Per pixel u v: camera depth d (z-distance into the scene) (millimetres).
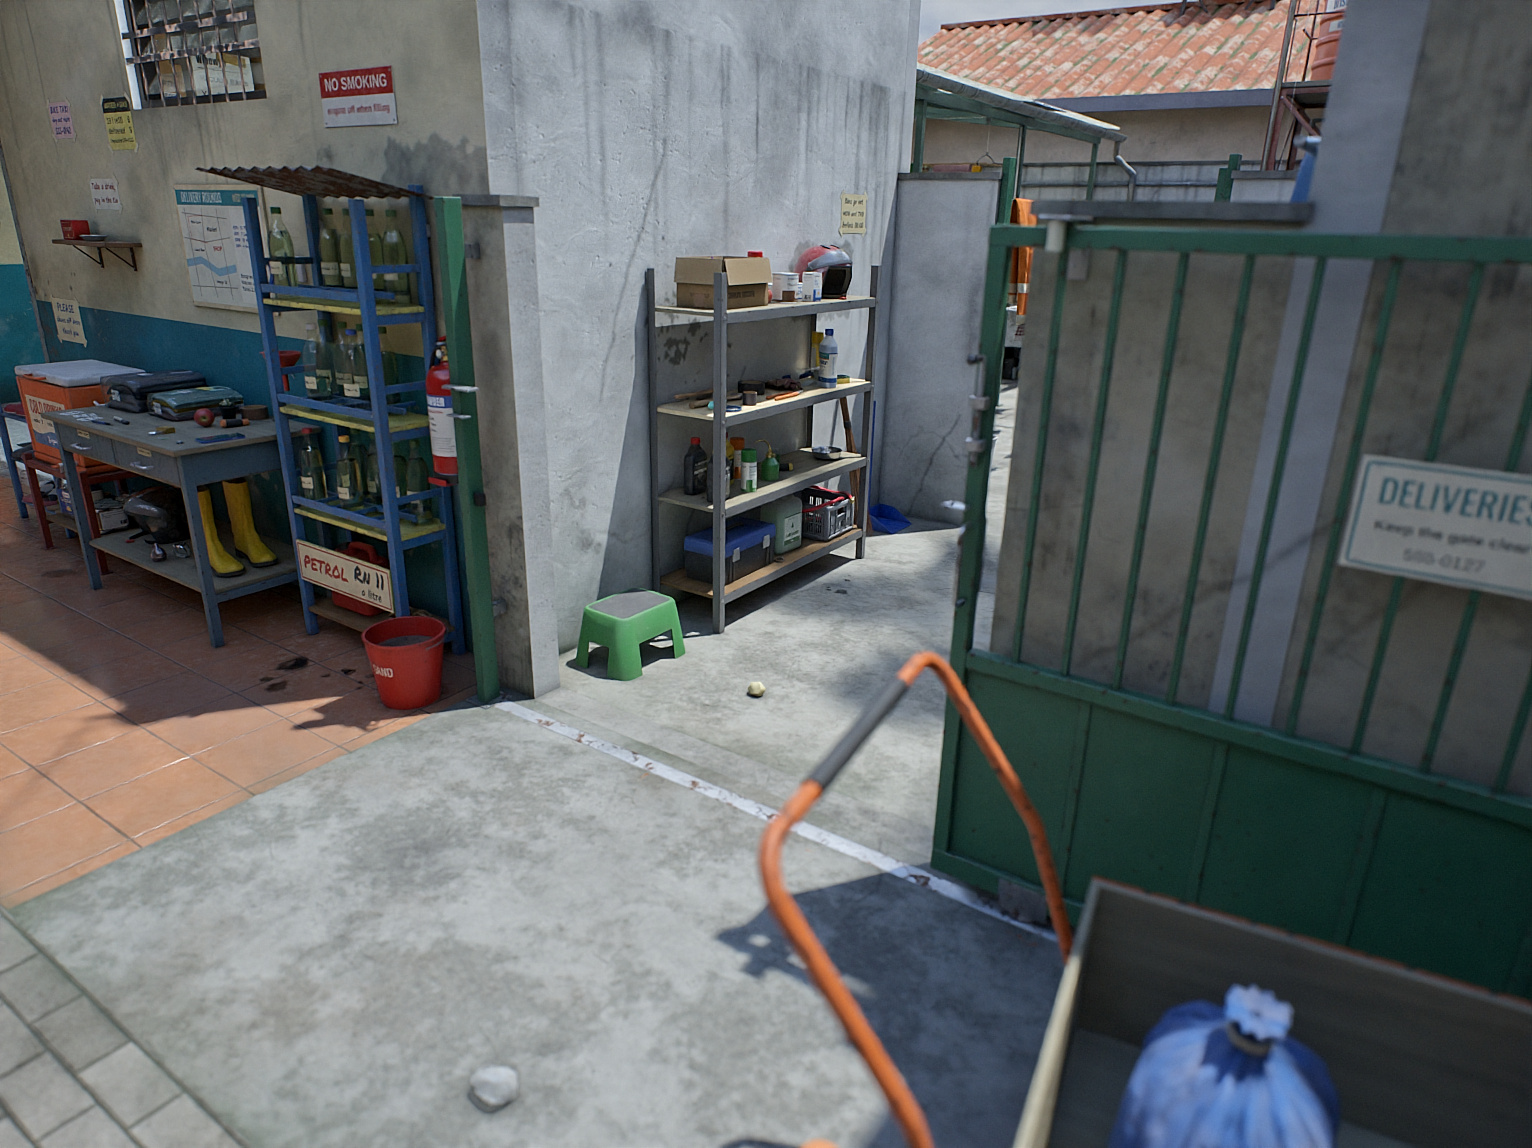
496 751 3015
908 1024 2025
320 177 2971
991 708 2231
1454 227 1600
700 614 4100
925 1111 1827
